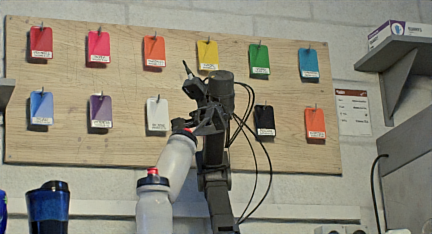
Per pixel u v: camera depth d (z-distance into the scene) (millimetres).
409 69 2817
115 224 2516
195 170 2646
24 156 2472
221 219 2294
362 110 2897
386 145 2718
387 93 2929
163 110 2613
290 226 2687
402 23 2816
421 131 2548
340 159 2789
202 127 2154
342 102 2882
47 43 2564
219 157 2473
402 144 2636
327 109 2832
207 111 2170
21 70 2549
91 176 2539
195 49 2750
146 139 2604
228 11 2861
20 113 2508
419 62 2908
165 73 2691
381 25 2837
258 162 2695
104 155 2547
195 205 2583
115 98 2614
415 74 3004
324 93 2848
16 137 2482
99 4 2720
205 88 2227
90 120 2533
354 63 2949
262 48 2789
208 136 2418
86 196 2515
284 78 2818
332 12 2986
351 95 2902
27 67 2558
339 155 2793
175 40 2738
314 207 2704
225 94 2250
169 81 2687
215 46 2738
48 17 2653
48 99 2512
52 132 2520
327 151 2784
